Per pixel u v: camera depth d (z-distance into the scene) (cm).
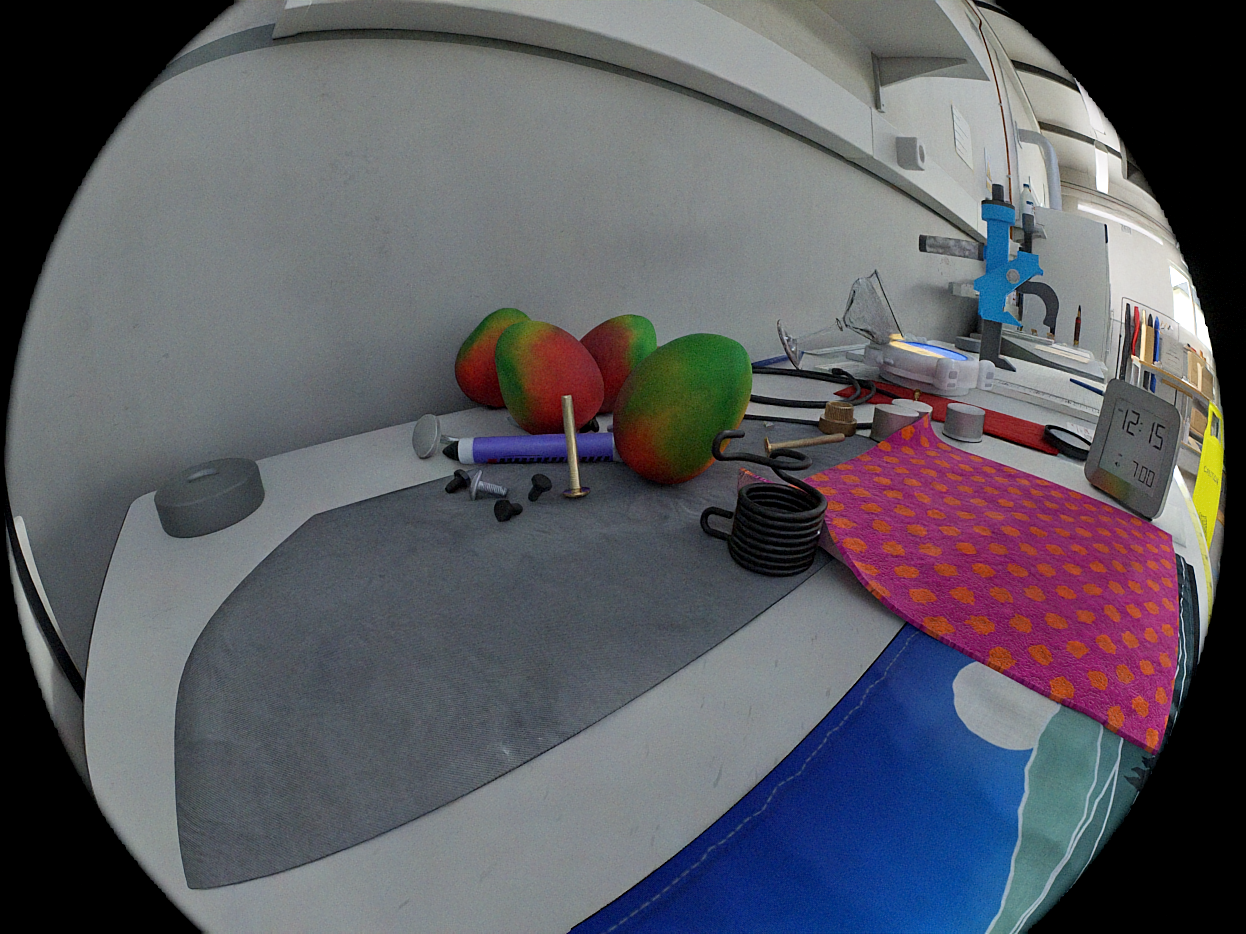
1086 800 7.8
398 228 38.4
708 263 63.3
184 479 24.7
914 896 7.6
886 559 21.0
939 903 7.1
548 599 19.2
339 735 12.4
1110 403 26.1
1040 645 14.3
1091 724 10.3
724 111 56.9
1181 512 23.2
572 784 11.9
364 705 13.7
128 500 29.0
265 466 33.2
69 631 24.9
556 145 44.8
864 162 78.4
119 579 18.3
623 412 27.2
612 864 9.7
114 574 18.6
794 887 8.6
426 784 11.3
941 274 126.9
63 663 12.2
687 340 26.2
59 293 19.0
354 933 7.1
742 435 20.1
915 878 8.0
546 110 42.7
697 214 59.5
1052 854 6.7
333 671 14.9
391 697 14.1
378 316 39.9
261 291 32.7
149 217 23.8
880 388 54.2
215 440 33.5
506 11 30.7
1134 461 23.9
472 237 43.0
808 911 7.9
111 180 19.0
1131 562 18.0
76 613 25.7
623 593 19.5
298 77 27.3
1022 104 239.8
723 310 67.8
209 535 23.3
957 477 29.7
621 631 17.4
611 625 17.7
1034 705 12.1
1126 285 404.6
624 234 53.6
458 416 43.6
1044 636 14.7
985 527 22.9
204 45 18.2
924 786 10.5
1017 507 25.2
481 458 31.7
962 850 8.3
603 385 37.0
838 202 79.9
